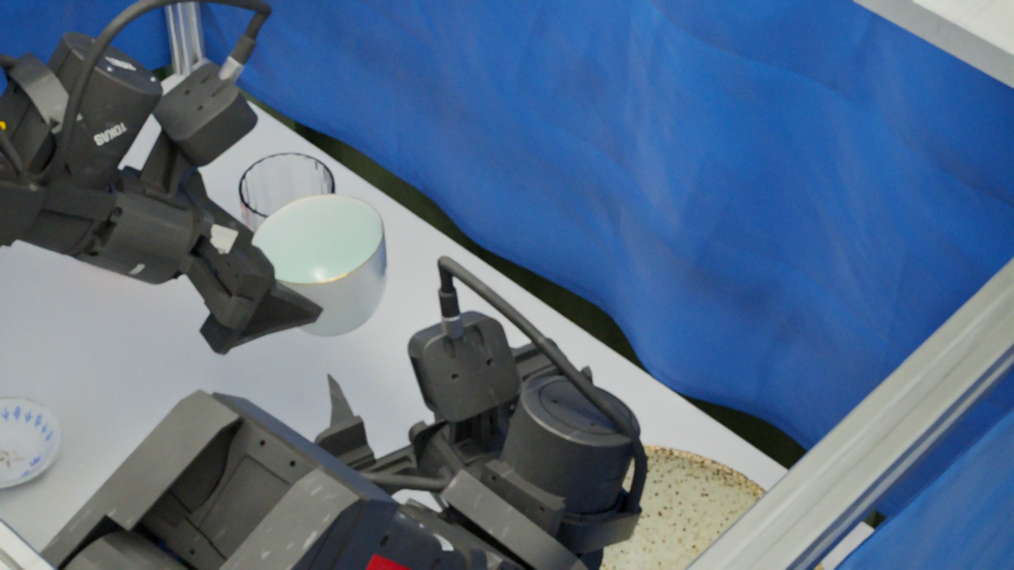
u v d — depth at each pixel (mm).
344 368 1387
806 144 1176
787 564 553
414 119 1456
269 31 1511
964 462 584
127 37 1563
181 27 1544
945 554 622
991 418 1182
